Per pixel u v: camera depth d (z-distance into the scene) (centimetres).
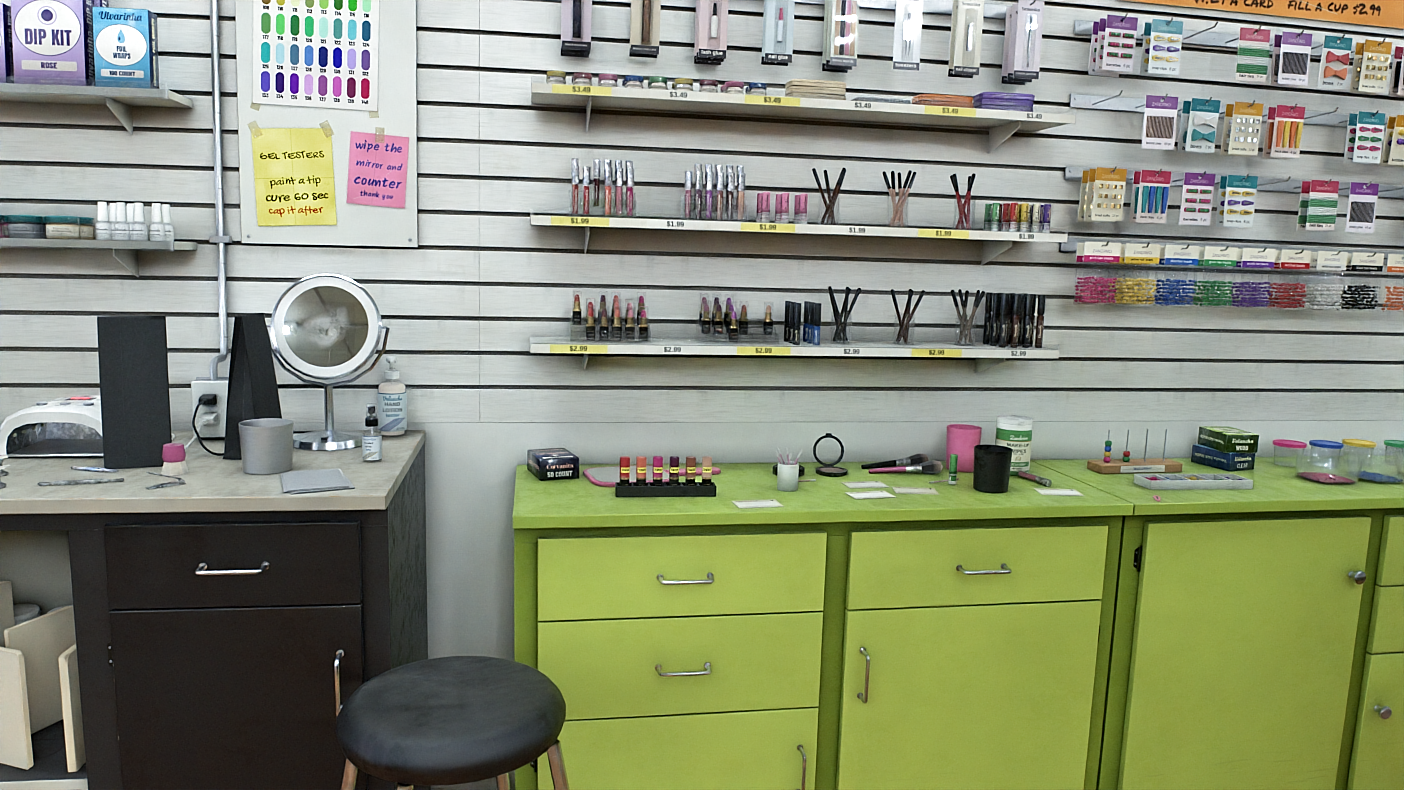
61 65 181.7
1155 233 239.4
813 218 224.2
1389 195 248.5
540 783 186.4
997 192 230.9
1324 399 254.4
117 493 153.1
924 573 194.0
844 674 194.2
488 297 214.3
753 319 225.1
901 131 224.9
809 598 190.5
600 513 180.6
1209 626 207.3
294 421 210.9
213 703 158.5
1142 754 208.9
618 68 212.2
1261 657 210.8
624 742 188.1
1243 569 206.8
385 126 204.8
